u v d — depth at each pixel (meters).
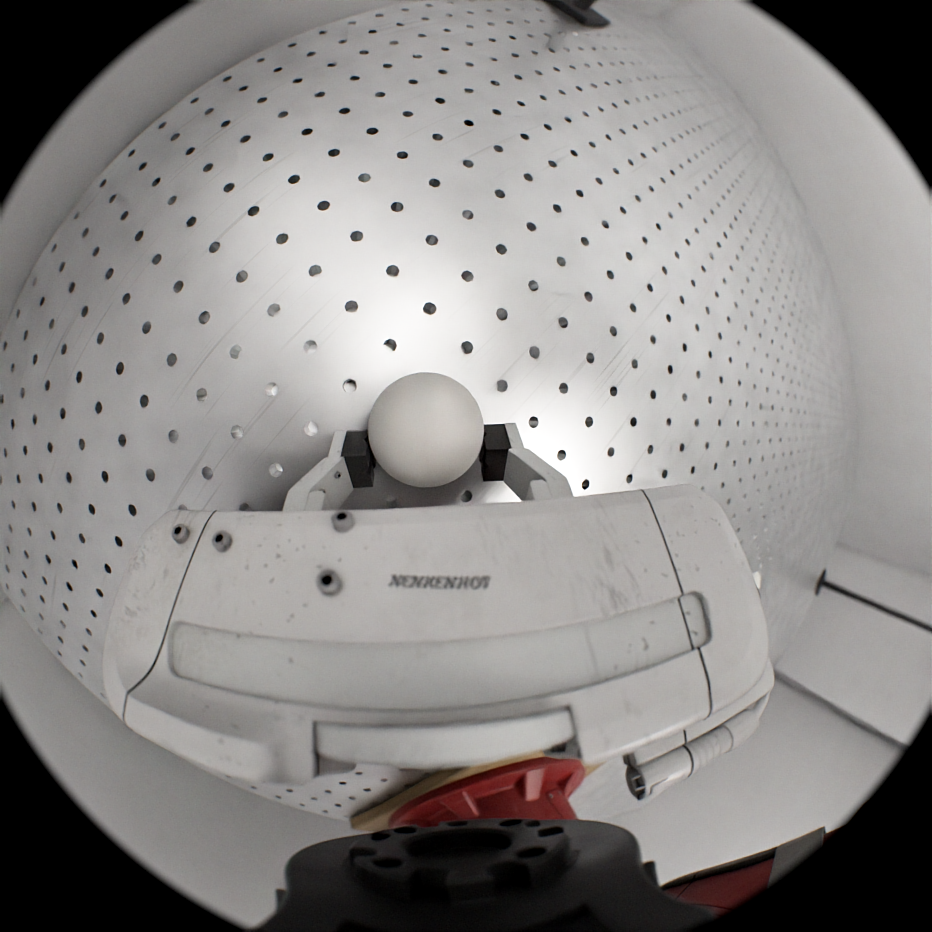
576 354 0.173
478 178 0.141
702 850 0.265
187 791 0.169
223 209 0.105
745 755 0.540
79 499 0.096
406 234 0.136
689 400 0.208
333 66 0.100
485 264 0.150
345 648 0.064
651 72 0.162
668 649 0.064
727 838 0.262
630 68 0.155
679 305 0.194
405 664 0.063
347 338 0.137
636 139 0.167
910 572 0.441
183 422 0.117
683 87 0.178
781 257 0.254
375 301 0.138
